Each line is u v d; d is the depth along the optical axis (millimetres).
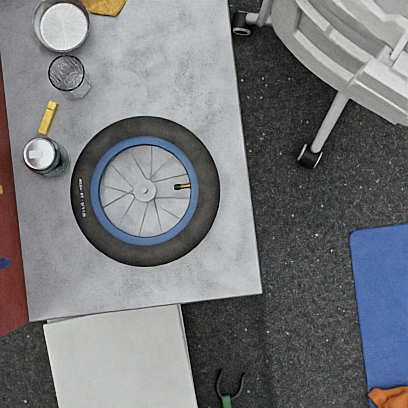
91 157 1301
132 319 1670
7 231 1258
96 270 1340
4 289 1199
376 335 1946
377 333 1947
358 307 1950
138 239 1308
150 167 1347
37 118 1351
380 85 873
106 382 1664
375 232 1957
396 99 886
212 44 1357
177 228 1308
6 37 1357
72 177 1308
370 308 1949
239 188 1346
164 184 1346
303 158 1919
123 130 1302
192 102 1352
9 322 1206
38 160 1229
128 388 1663
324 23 1295
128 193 1346
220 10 1359
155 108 1352
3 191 1263
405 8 836
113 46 1357
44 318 1336
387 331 1947
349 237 1959
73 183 1304
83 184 1299
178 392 1663
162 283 1339
